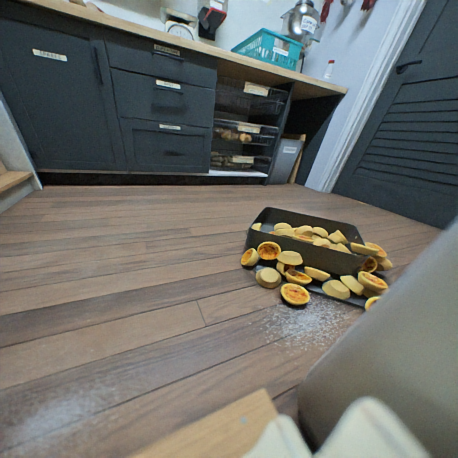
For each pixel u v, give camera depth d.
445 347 0.102
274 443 0.152
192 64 1.003
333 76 1.489
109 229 0.738
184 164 1.306
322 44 1.533
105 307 0.428
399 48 1.152
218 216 0.967
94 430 0.257
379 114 1.318
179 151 1.243
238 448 0.179
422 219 1.191
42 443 0.242
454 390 0.101
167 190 1.279
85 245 0.629
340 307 0.500
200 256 0.640
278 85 1.385
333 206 1.347
